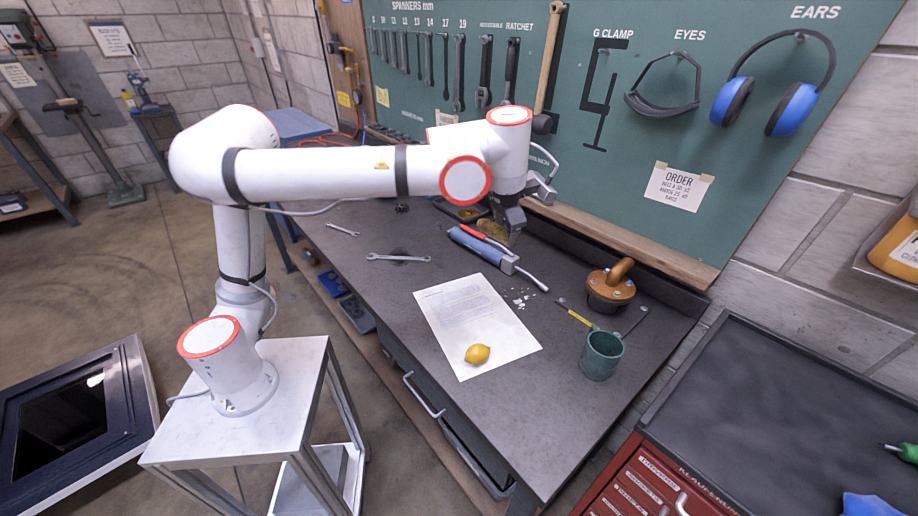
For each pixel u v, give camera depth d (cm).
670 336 87.1
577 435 67.3
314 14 198.5
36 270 254.2
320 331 205.1
